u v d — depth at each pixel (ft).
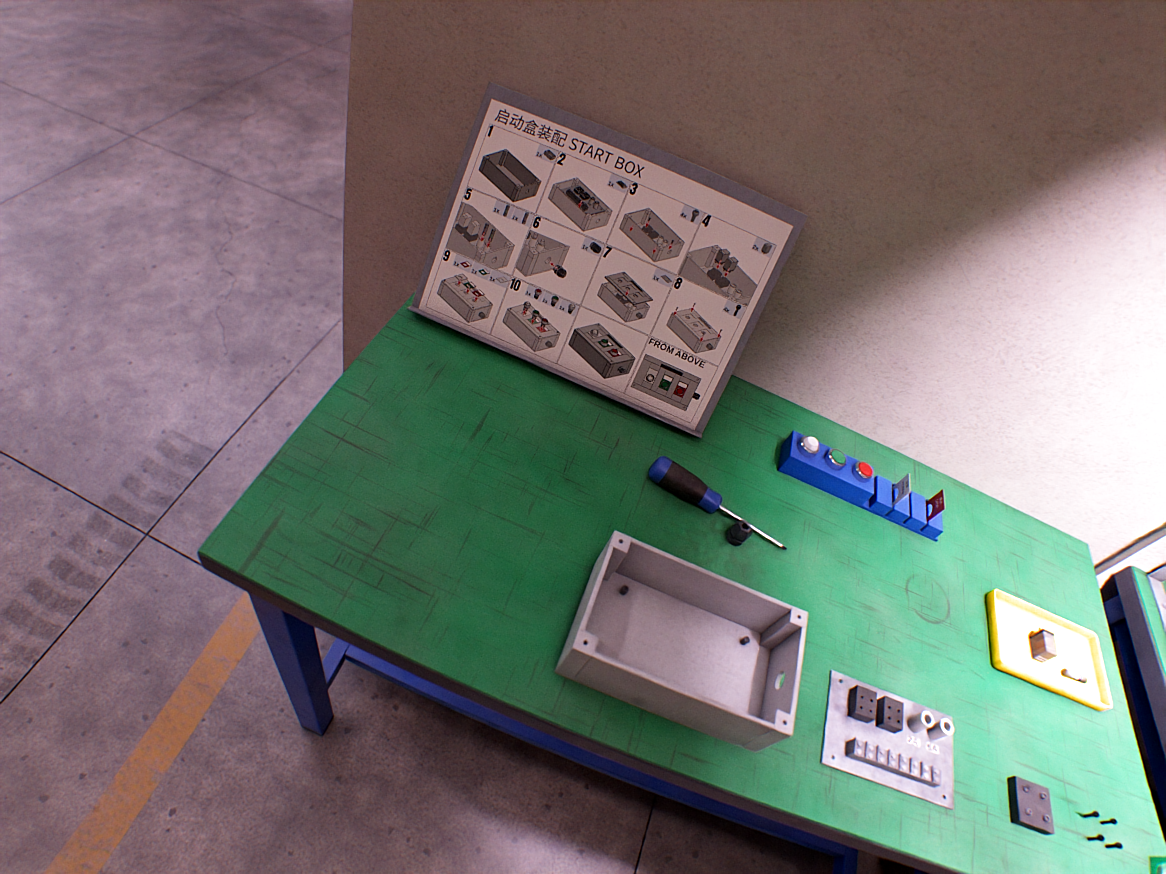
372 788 3.877
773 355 3.166
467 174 2.731
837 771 2.119
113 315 5.598
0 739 3.393
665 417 2.934
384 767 3.981
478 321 2.924
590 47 2.421
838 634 2.490
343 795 3.800
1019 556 3.067
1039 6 1.844
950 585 2.814
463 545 2.310
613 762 3.857
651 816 4.225
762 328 3.081
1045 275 2.435
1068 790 2.282
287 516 2.183
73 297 5.590
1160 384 2.557
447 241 2.833
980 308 2.635
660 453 2.844
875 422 3.239
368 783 3.890
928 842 2.022
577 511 2.537
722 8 2.178
